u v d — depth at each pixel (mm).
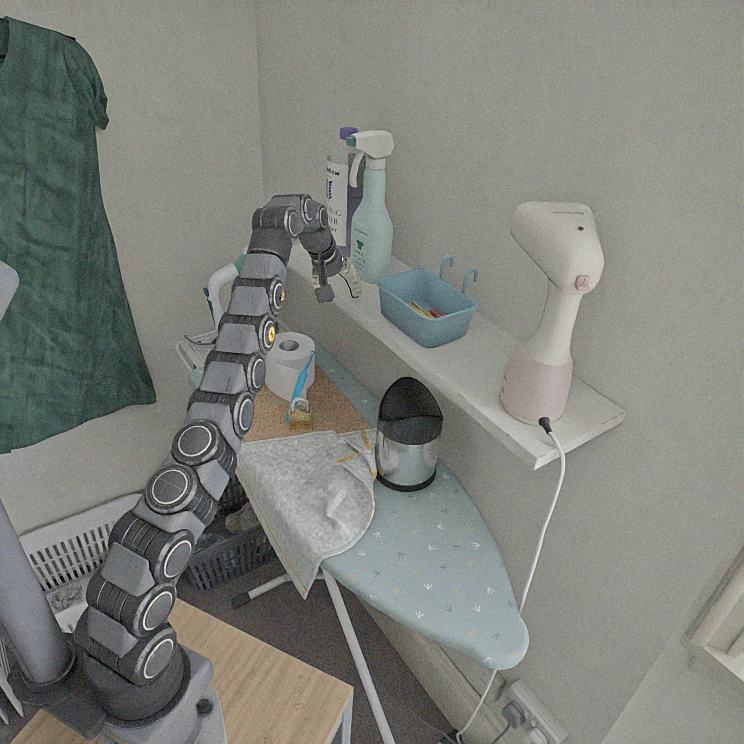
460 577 1032
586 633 1087
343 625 1504
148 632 610
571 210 740
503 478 1159
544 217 727
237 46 1444
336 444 1256
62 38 1168
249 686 874
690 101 665
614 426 868
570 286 701
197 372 1464
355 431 1310
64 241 1357
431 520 1131
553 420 823
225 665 897
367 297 1094
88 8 1233
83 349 1517
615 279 819
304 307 1684
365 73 1142
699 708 981
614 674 1055
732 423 737
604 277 833
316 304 1615
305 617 1885
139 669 598
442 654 1595
